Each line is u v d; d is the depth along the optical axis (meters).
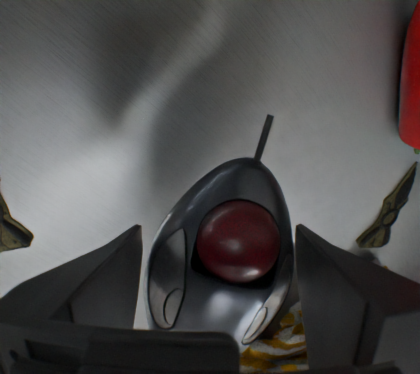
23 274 0.193
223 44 0.153
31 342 0.066
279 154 0.195
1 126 0.143
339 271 0.096
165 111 0.164
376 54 0.175
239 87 0.167
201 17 0.144
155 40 0.144
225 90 0.166
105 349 0.062
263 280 0.154
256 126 0.182
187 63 0.154
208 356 0.061
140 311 0.237
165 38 0.145
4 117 0.141
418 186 0.249
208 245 0.119
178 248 0.127
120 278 0.115
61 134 0.155
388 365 0.061
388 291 0.080
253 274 0.119
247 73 0.164
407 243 0.289
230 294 0.122
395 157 0.223
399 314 0.069
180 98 0.162
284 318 0.284
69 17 0.127
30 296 0.077
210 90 0.164
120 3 0.131
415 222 0.275
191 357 0.061
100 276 0.098
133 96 0.156
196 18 0.143
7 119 0.142
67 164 0.164
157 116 0.164
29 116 0.145
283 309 0.284
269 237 0.119
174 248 0.128
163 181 0.185
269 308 0.133
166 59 0.150
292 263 0.138
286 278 0.133
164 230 0.137
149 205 0.191
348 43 0.168
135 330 0.067
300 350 0.278
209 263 0.121
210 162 0.186
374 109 0.196
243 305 0.125
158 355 0.061
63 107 0.148
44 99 0.144
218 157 0.186
